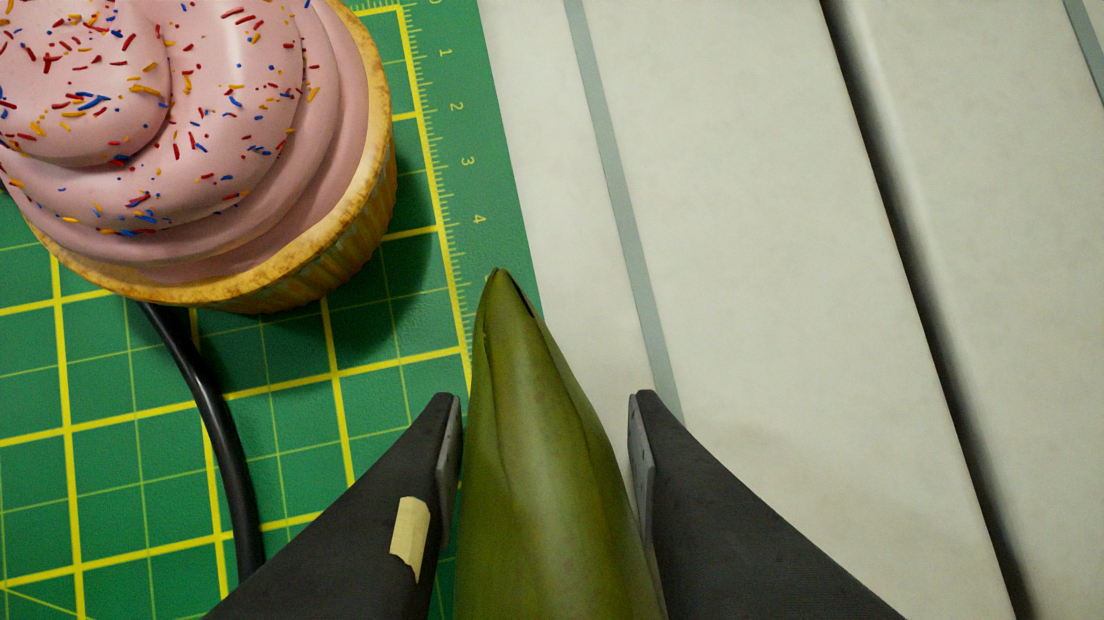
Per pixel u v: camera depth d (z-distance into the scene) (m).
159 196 0.100
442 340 0.146
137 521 0.138
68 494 0.138
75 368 0.143
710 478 0.102
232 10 0.102
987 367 0.150
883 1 0.167
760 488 0.144
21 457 0.140
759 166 0.158
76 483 0.139
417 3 0.161
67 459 0.140
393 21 0.160
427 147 0.154
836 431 0.147
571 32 0.163
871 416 0.147
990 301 0.153
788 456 0.145
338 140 0.116
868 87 0.165
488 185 0.152
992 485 0.148
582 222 0.155
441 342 0.145
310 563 0.086
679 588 0.089
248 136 0.102
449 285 0.148
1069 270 0.154
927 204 0.157
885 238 0.155
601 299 0.151
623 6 0.165
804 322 0.151
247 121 0.101
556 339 0.149
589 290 0.152
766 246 0.154
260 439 0.141
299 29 0.112
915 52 0.164
